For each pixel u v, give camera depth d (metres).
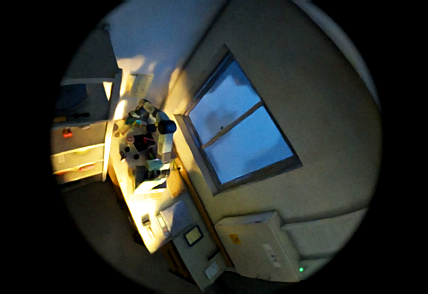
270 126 0.997
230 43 0.938
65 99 0.612
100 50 0.579
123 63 0.941
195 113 1.520
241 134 1.166
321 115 0.689
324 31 0.570
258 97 1.036
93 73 0.516
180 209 1.401
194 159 1.461
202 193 1.488
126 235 1.671
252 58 0.864
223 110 1.268
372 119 0.541
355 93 0.571
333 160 0.688
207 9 0.868
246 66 0.901
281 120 0.830
